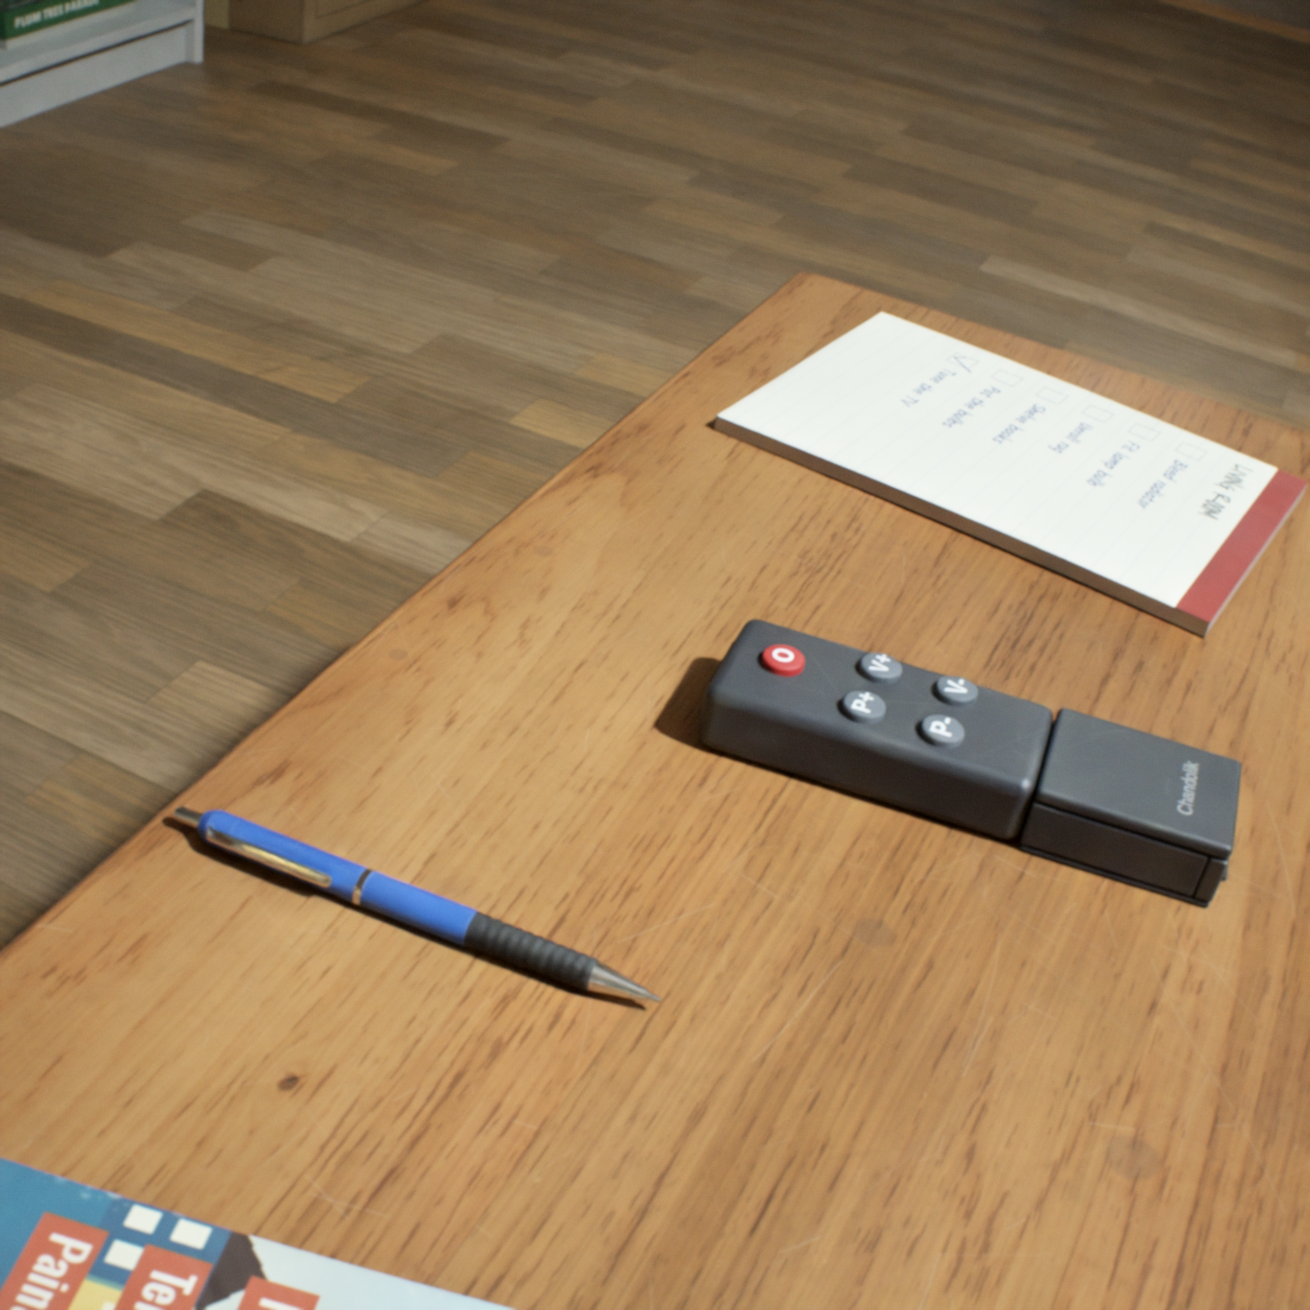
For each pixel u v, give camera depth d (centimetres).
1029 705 51.0
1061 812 47.9
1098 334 192.0
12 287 171.2
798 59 273.5
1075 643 58.5
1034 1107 41.1
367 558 136.3
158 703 118.3
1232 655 59.1
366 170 208.3
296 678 122.5
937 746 48.8
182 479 143.2
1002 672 56.5
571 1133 39.0
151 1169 36.7
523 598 56.9
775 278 193.4
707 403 70.1
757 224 207.1
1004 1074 41.9
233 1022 40.5
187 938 42.6
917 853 48.5
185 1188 36.4
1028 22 320.1
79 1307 33.0
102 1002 40.5
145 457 145.6
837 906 46.4
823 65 272.3
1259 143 271.6
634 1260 36.3
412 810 47.7
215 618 127.4
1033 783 48.2
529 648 54.6
